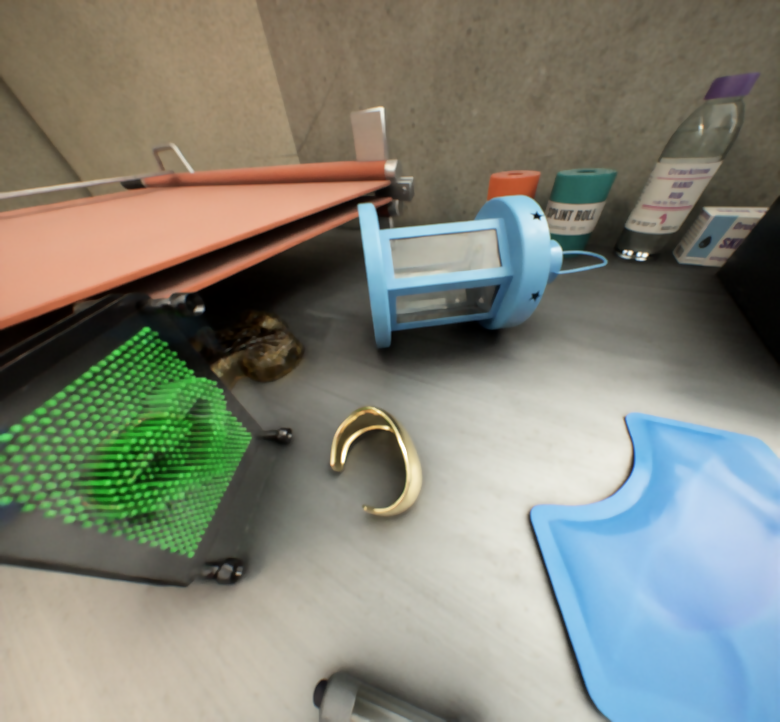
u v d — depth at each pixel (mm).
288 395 228
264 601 125
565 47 341
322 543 141
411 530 142
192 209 351
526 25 344
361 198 433
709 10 281
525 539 135
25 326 173
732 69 297
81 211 440
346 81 477
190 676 109
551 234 388
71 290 153
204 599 128
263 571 134
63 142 1070
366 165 408
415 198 553
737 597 108
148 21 579
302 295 377
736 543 121
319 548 140
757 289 252
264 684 106
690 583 113
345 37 438
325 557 136
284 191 412
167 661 113
